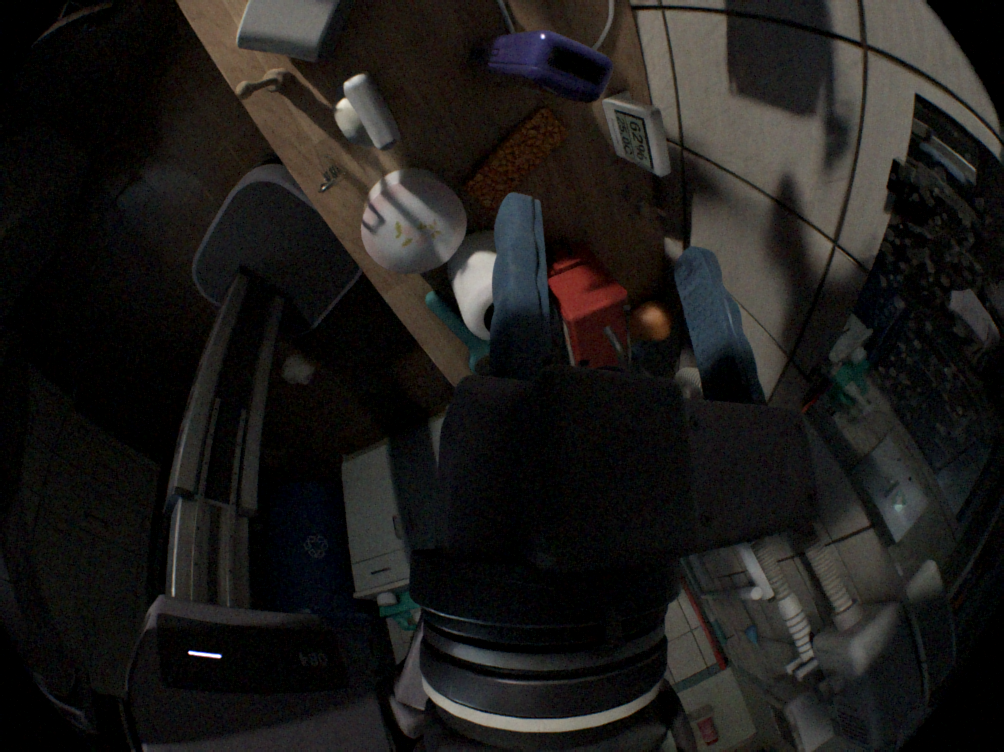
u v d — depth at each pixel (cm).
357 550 160.4
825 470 30.1
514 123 32.0
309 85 23.7
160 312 104.5
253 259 84.1
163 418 138.6
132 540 109.7
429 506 163.0
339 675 29.8
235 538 46.9
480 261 35.0
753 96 19.9
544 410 6.1
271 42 14.6
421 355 164.8
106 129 54.0
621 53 28.2
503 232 12.8
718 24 17.7
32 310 70.1
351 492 181.8
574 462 5.7
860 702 12.6
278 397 155.6
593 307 37.4
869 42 7.5
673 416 6.5
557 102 31.3
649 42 26.5
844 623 21.1
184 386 131.6
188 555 38.1
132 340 105.8
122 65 43.6
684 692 104.7
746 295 35.6
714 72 22.0
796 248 24.6
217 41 17.3
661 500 5.7
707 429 9.2
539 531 5.4
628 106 28.9
